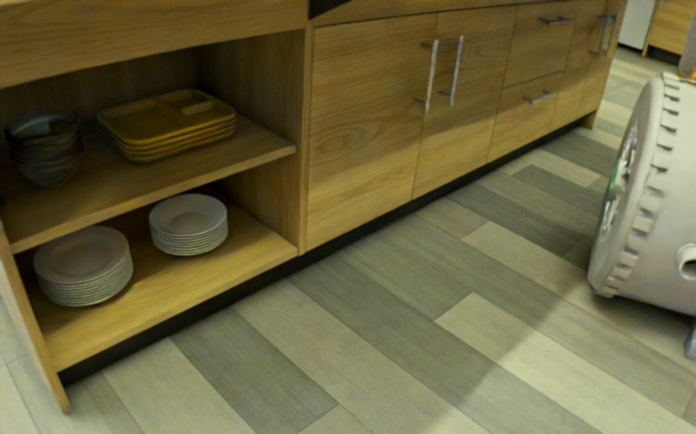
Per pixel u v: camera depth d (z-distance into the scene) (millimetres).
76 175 858
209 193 1300
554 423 929
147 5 668
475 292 1238
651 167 932
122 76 1055
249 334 1074
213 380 965
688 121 942
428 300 1203
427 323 1139
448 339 1102
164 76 1126
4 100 899
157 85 1124
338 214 1178
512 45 1399
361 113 1082
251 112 1086
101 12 628
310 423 904
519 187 1698
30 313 736
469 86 1332
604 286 1088
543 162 1877
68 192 811
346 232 1335
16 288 703
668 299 1045
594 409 958
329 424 905
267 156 973
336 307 1163
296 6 846
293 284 1218
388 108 1138
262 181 1146
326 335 1089
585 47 1774
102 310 928
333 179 1112
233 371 988
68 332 873
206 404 918
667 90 977
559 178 1779
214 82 1152
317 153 1042
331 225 1177
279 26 840
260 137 1026
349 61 991
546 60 1590
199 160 929
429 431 905
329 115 1018
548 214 1567
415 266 1307
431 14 1098
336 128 1049
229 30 778
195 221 1101
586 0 1622
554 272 1323
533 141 1935
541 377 1024
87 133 999
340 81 998
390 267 1297
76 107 1012
